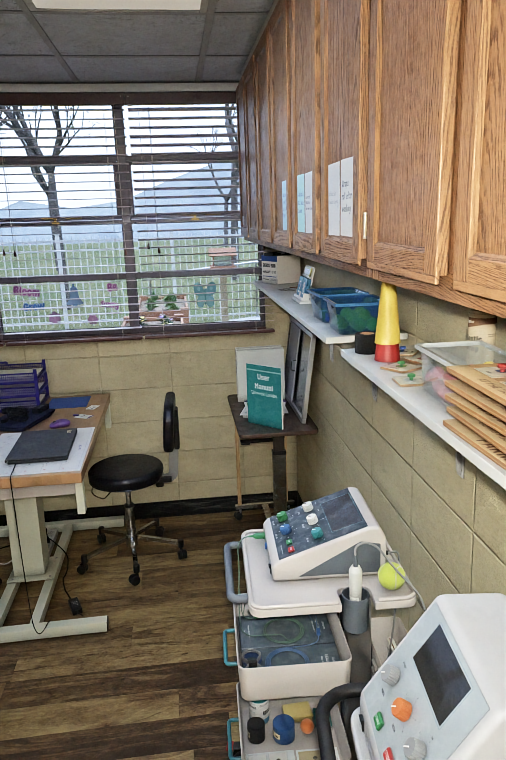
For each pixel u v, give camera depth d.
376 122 1.100
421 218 0.939
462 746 0.857
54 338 3.679
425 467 1.861
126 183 3.554
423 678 0.997
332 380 2.945
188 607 3.082
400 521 2.114
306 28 1.612
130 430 3.865
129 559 3.533
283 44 1.927
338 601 1.547
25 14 2.219
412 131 0.956
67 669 2.696
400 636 1.871
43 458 2.719
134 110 3.422
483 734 0.843
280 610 1.539
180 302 3.694
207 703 2.480
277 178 2.175
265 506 3.908
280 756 1.842
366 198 1.226
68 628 2.891
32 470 2.634
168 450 3.261
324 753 1.077
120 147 3.507
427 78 0.892
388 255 1.072
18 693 2.575
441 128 0.840
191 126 3.453
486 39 0.722
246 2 2.172
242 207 3.309
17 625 2.907
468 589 1.627
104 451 3.877
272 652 1.771
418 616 2.004
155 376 3.804
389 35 1.031
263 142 2.445
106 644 2.841
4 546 3.731
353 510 1.732
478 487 1.532
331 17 1.372
